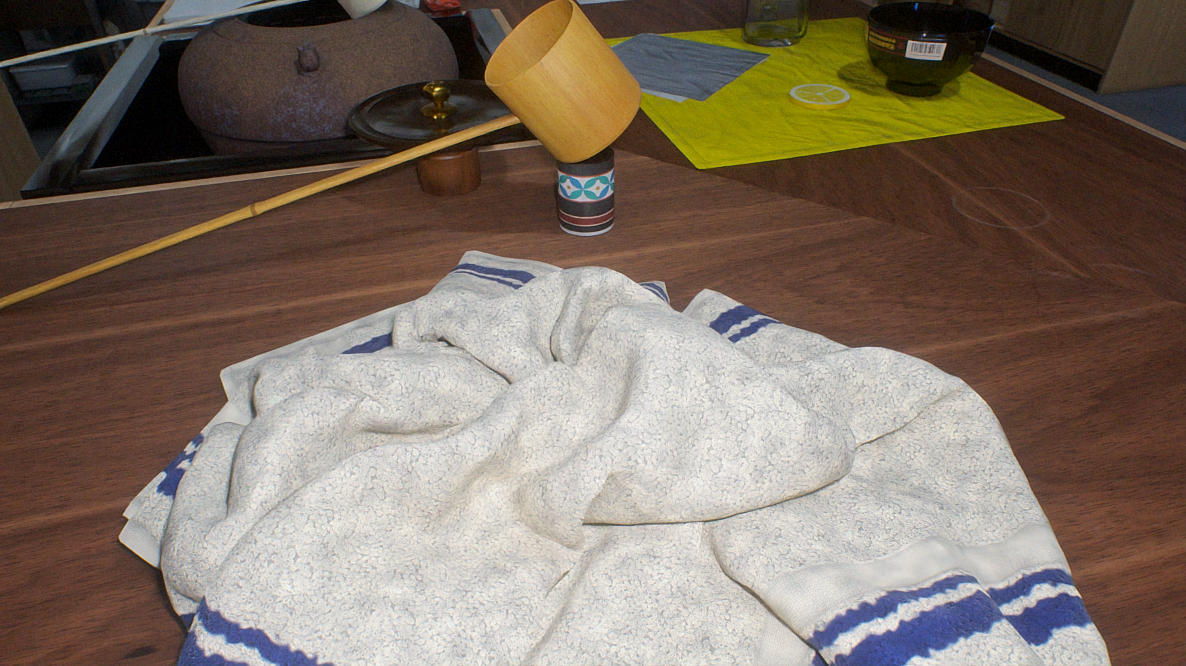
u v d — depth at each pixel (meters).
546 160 0.634
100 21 3.004
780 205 0.564
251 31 0.703
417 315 0.378
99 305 0.473
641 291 0.376
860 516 0.310
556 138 0.477
